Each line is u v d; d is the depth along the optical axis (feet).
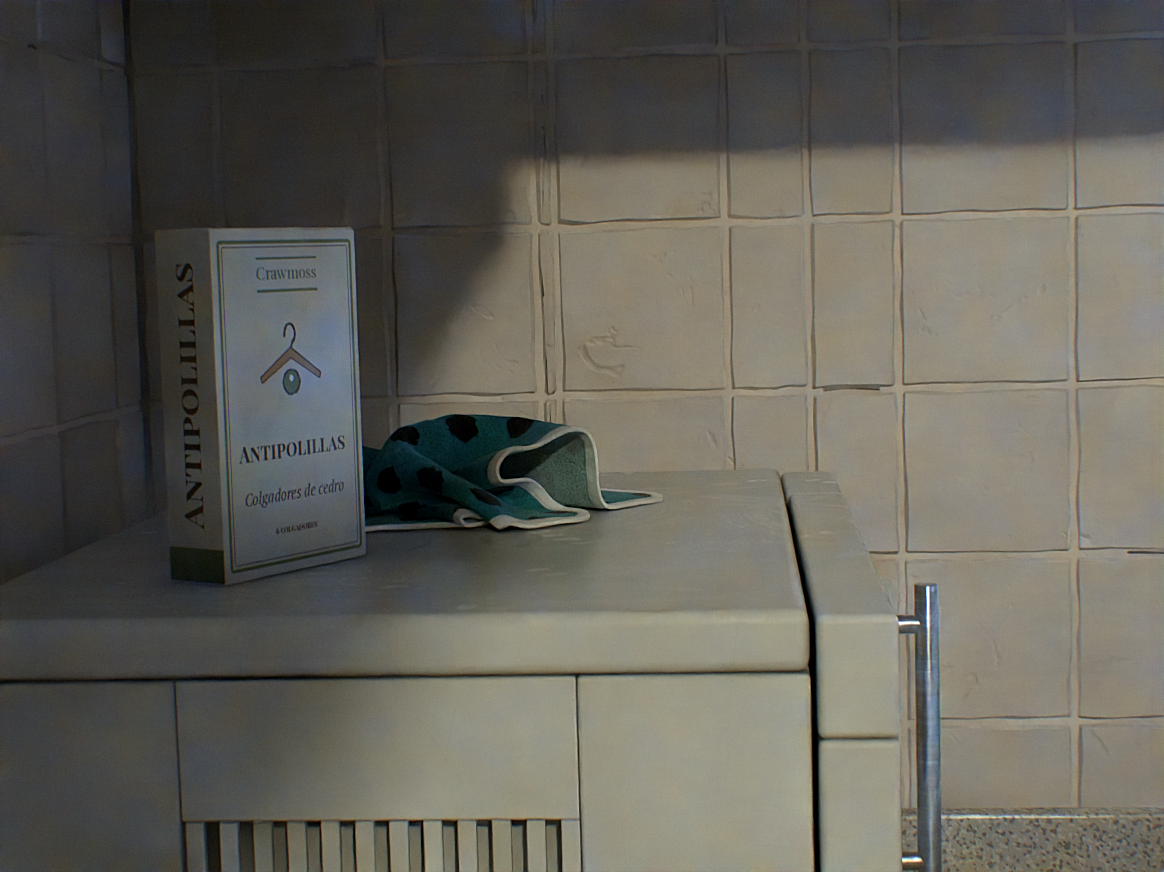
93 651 2.311
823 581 2.471
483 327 3.944
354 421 2.713
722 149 3.884
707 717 2.262
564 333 3.933
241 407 2.531
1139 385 3.860
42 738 2.325
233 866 2.321
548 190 3.910
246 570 2.546
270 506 2.580
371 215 3.940
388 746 2.294
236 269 2.517
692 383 3.923
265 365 2.565
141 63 3.948
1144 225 3.827
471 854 2.298
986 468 3.892
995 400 3.879
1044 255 3.847
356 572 2.606
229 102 3.943
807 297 3.897
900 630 3.273
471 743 2.286
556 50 3.884
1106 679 3.913
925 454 3.899
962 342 3.874
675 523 2.988
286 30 3.920
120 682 2.316
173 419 2.539
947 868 3.901
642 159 3.889
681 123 3.877
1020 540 3.901
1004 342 3.868
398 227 3.940
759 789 2.265
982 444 3.889
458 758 2.289
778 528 2.903
